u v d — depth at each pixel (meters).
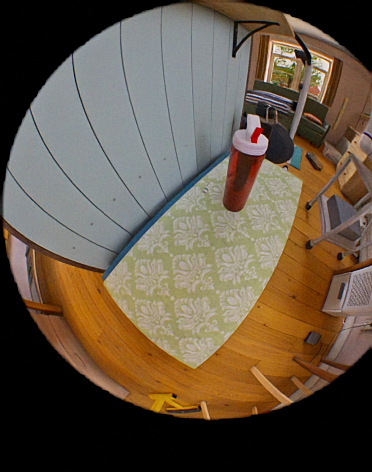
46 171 0.067
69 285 0.437
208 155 0.513
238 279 0.267
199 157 0.468
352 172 0.841
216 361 0.345
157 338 0.172
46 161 0.060
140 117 0.190
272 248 0.308
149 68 0.114
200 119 0.340
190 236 0.324
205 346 0.171
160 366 0.280
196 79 0.214
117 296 0.217
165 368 0.276
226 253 0.302
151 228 0.331
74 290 0.434
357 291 0.258
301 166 1.252
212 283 0.262
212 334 0.191
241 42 0.133
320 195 0.727
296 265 0.666
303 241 0.756
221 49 0.157
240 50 0.187
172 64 0.137
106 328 0.360
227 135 0.540
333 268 0.614
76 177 0.137
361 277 0.286
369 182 0.242
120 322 0.422
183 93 0.225
